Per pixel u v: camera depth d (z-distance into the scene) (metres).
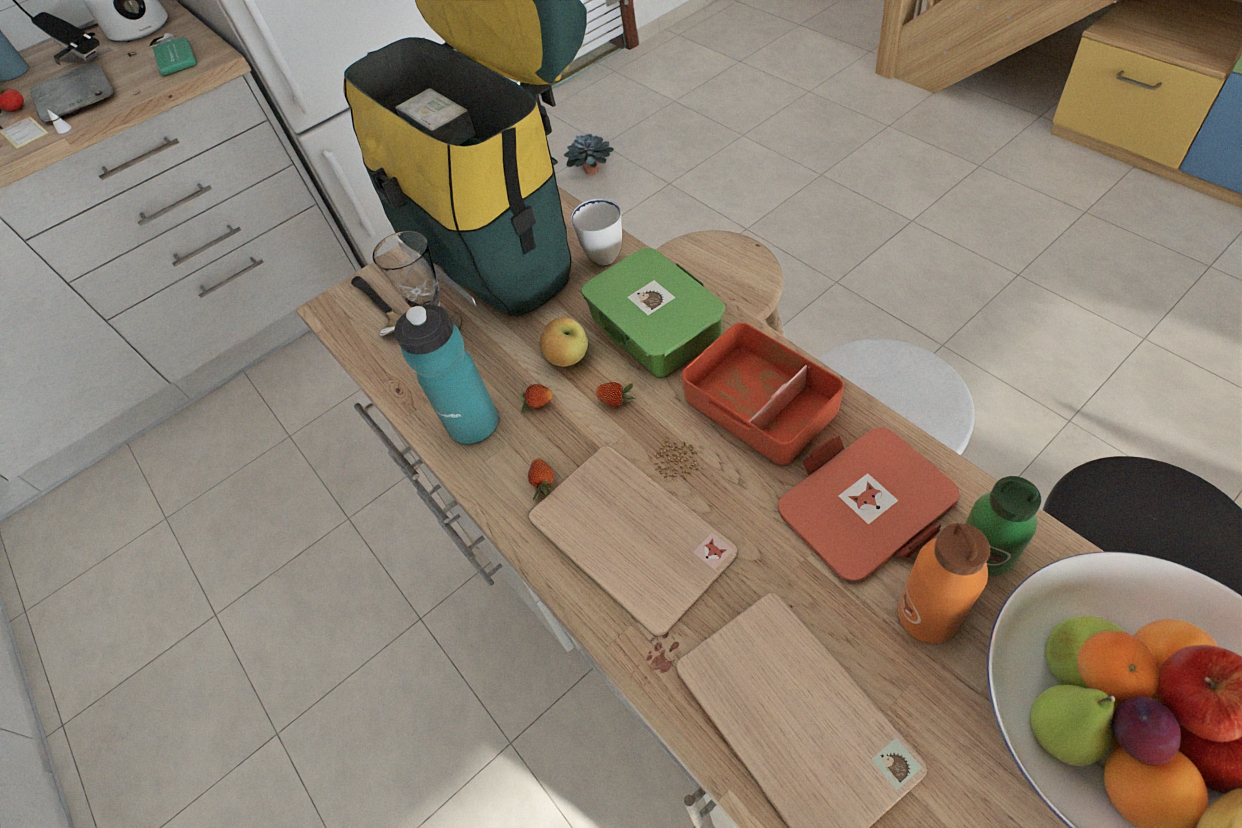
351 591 1.925
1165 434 1.928
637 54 3.426
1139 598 0.745
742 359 1.058
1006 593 0.816
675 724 0.773
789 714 0.759
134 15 1.946
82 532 2.137
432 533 2.004
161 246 2.016
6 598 2.030
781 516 0.900
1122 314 2.185
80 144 1.735
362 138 1.056
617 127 3.081
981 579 0.690
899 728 0.746
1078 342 2.142
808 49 3.284
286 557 2.009
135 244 1.969
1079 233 2.407
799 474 0.938
